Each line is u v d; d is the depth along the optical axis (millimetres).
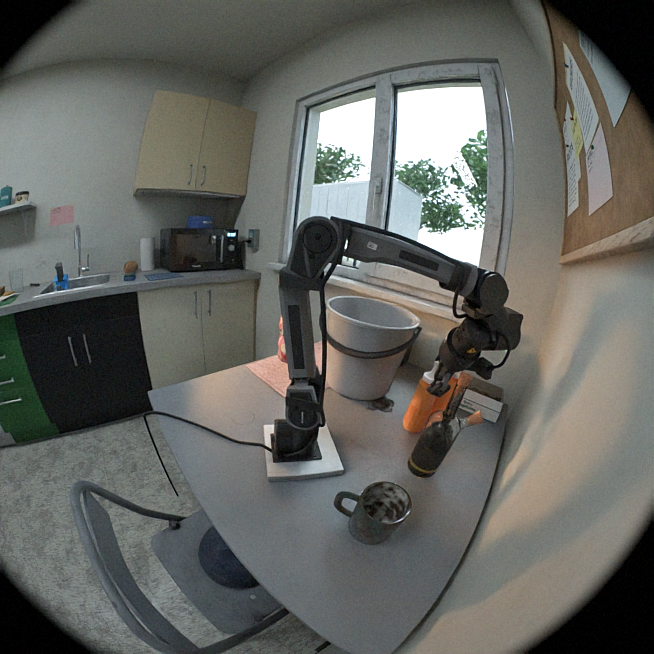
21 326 631
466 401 623
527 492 214
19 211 675
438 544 257
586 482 87
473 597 112
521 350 616
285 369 802
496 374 691
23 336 647
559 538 70
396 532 295
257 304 1718
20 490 372
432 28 430
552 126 332
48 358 784
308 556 256
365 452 489
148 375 1278
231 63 1156
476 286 308
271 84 1248
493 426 551
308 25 745
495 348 331
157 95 885
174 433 466
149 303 1184
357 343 607
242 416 566
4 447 495
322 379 352
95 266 1277
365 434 546
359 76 804
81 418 1016
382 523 246
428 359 890
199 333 1467
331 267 290
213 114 1205
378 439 530
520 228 557
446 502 343
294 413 394
